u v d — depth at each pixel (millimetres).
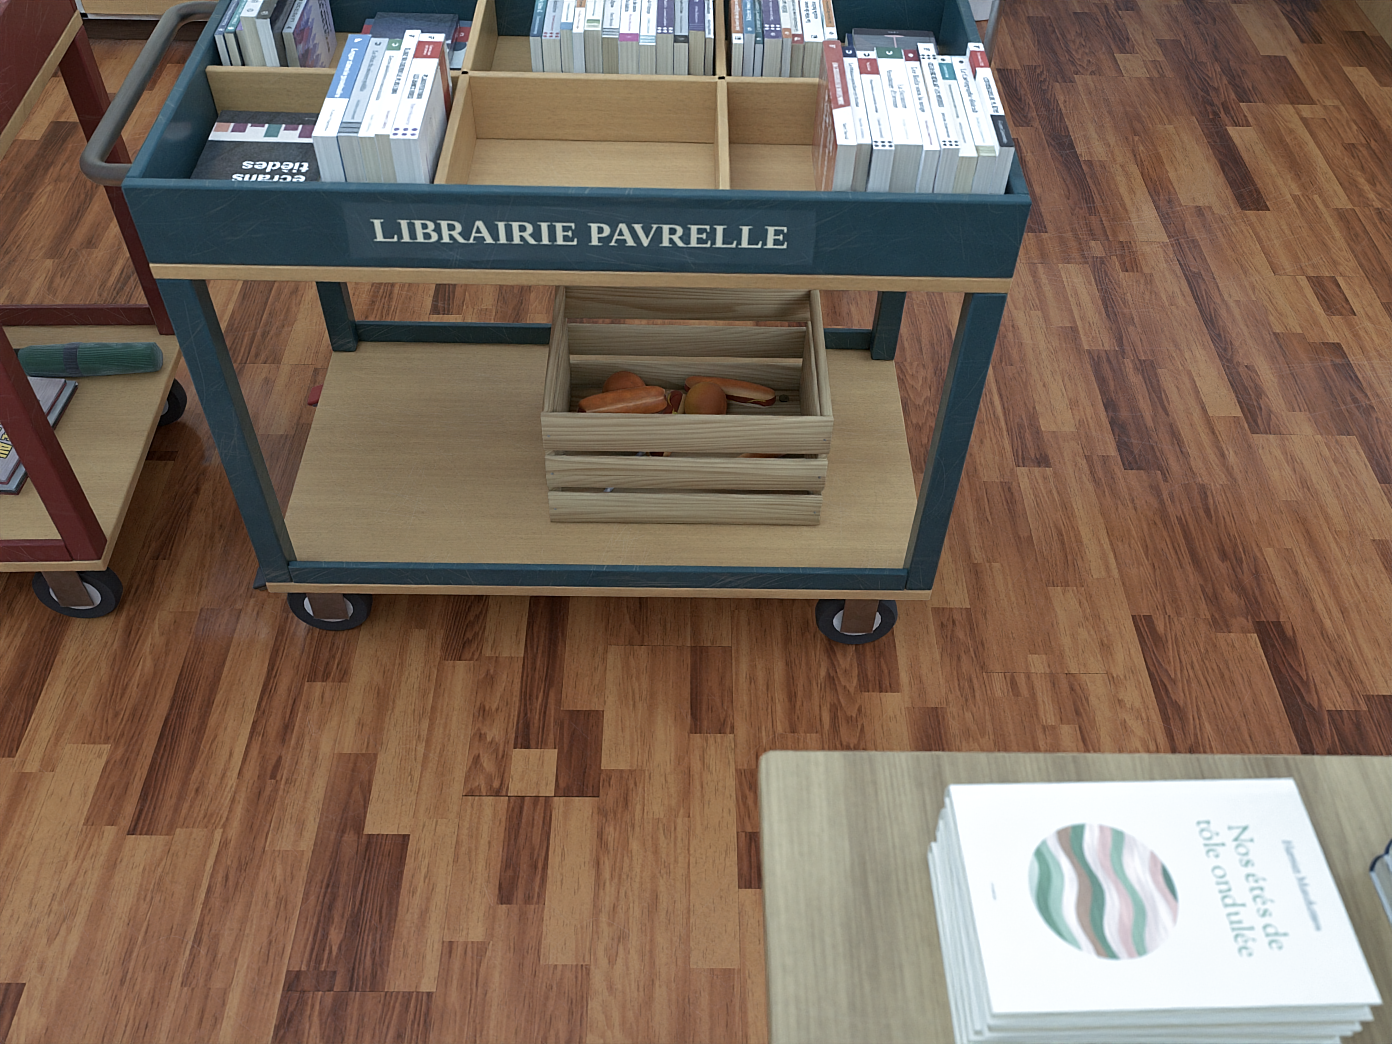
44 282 2526
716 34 1582
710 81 1507
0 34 1542
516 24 1724
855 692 1916
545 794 1787
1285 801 843
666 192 1321
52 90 3012
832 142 1350
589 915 1669
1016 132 2993
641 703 1893
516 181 1504
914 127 1343
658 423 1727
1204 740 1874
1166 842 820
